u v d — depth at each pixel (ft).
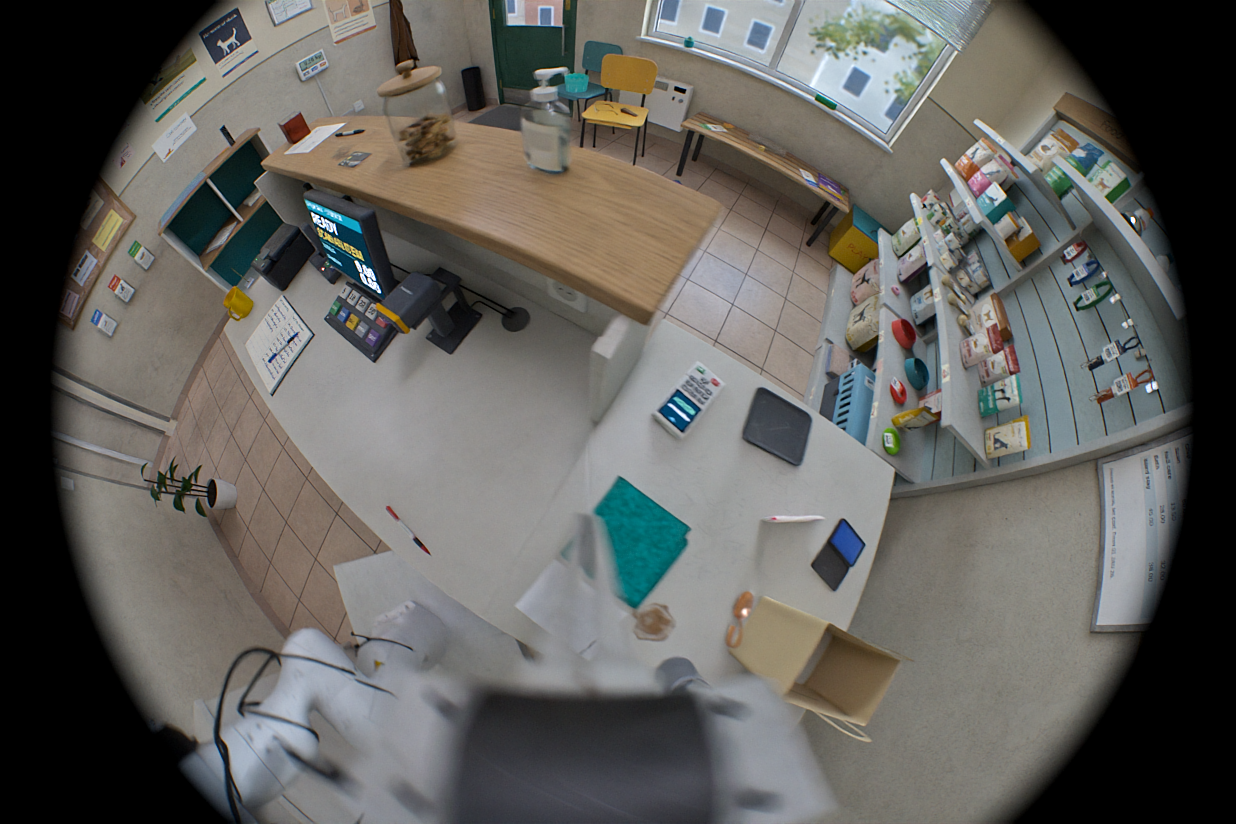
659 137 7.158
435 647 1.707
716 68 4.723
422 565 1.668
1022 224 1.623
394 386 2.001
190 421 3.347
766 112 5.194
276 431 3.850
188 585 1.474
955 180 2.422
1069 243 1.018
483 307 2.274
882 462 2.268
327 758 1.073
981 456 1.938
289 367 1.900
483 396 2.063
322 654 0.857
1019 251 1.767
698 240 1.295
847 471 2.200
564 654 0.302
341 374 1.968
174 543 1.628
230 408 3.731
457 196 1.249
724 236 6.270
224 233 2.839
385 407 1.946
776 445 2.178
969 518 2.055
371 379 1.992
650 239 1.255
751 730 0.176
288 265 2.022
